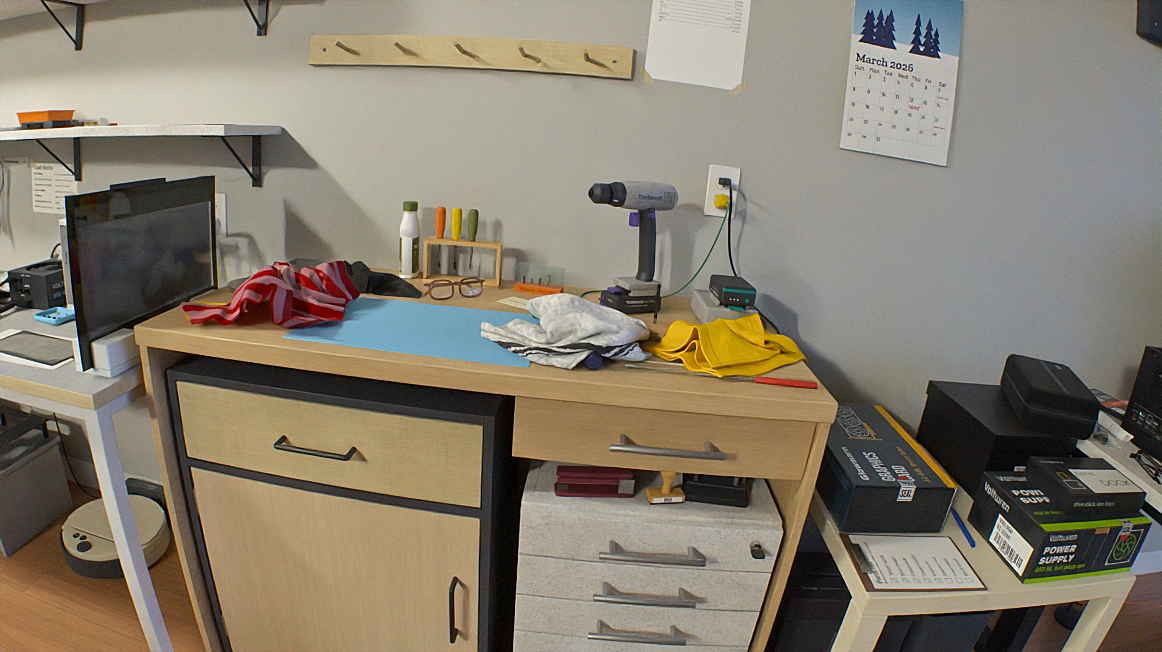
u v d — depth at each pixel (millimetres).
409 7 1278
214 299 1075
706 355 939
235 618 1100
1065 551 830
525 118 1334
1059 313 1370
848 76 1256
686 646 1003
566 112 1325
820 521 1088
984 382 1432
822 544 1581
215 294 1107
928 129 1272
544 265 1419
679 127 1320
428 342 960
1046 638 1366
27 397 874
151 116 1369
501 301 1235
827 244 1367
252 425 969
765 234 1371
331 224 1420
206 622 1086
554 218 1389
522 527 950
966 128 1271
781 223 1362
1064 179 1280
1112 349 1385
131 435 1628
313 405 950
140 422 1612
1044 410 1076
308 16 1291
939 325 1401
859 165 1315
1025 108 1245
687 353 962
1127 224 1293
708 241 1383
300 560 1040
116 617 1217
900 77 1247
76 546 1310
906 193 1323
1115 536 822
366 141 1364
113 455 901
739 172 1333
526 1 1264
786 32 1249
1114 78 1197
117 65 1335
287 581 1057
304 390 949
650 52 1280
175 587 1374
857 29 1227
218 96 1349
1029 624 1198
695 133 1321
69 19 1302
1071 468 944
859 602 869
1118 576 836
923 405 1458
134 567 946
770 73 1275
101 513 1468
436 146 1360
